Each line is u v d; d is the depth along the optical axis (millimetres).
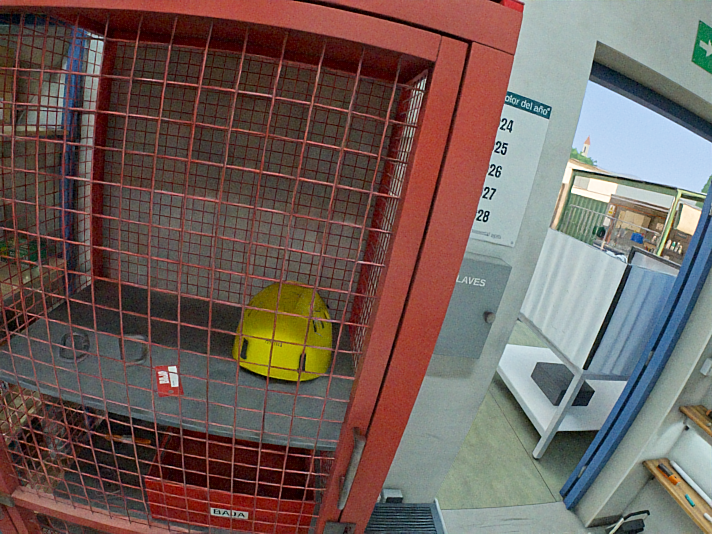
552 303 2302
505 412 2614
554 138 930
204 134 859
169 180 886
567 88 887
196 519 738
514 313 1093
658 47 857
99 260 894
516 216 989
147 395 558
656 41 851
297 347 672
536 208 990
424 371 448
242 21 311
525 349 3224
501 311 1086
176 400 569
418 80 721
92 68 772
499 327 1104
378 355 437
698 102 959
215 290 990
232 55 804
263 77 829
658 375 1459
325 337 732
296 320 683
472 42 335
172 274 965
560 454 2206
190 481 860
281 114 861
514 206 980
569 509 1739
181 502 713
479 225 989
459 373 1146
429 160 369
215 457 963
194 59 797
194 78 812
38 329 619
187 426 526
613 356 1870
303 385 698
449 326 996
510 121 904
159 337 726
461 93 349
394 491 1299
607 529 1475
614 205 9011
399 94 845
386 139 902
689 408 1332
